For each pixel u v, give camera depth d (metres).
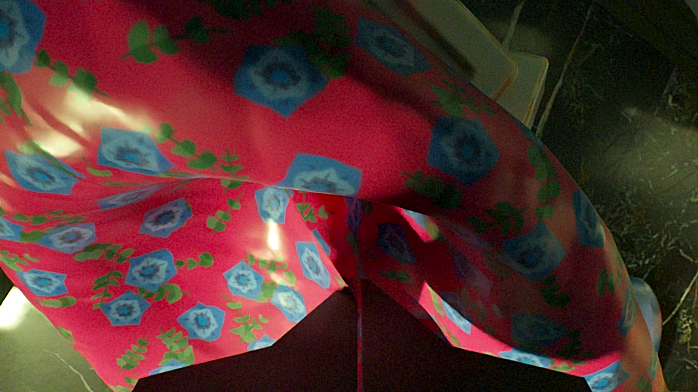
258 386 0.084
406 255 0.144
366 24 0.087
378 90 0.081
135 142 0.081
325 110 0.079
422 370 0.088
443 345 0.097
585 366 0.122
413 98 0.082
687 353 0.335
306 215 0.131
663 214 0.320
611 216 0.318
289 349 0.096
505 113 0.094
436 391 0.082
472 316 0.129
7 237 0.113
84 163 0.087
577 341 0.116
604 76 0.305
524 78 0.226
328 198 0.131
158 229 0.134
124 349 0.152
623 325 0.120
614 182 0.315
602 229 0.108
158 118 0.079
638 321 0.128
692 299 0.329
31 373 0.312
